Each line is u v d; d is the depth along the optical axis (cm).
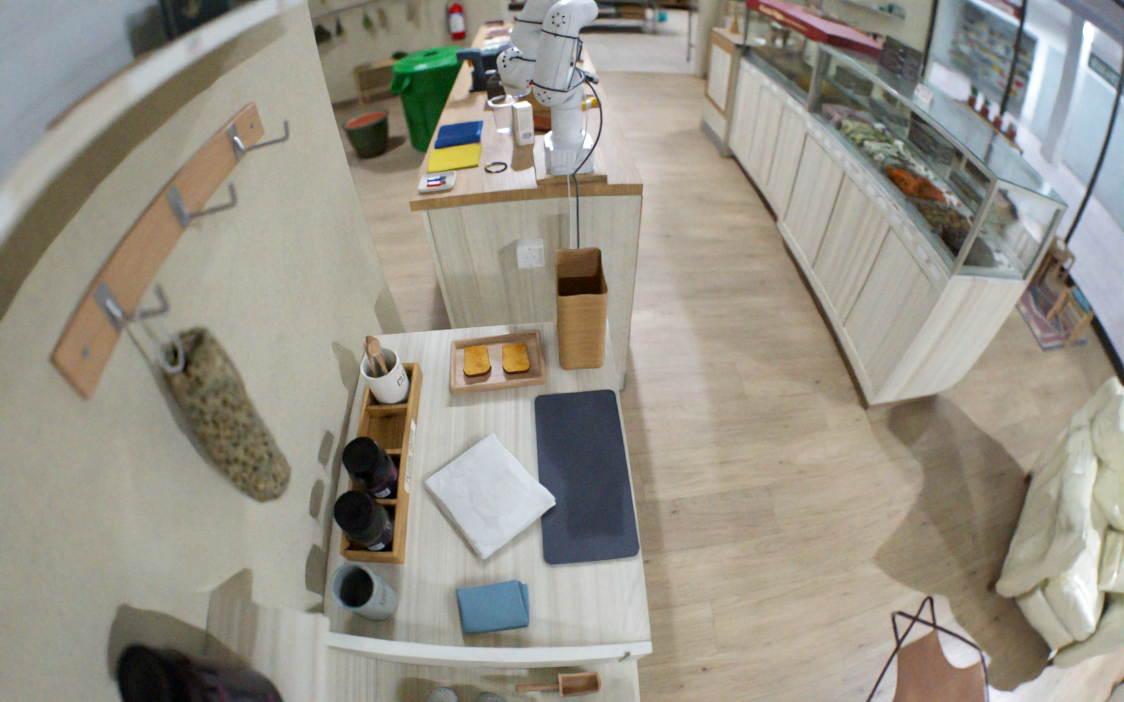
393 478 65.5
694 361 198.5
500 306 152.2
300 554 54.5
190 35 15.4
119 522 24.1
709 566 144.7
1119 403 71.7
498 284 144.9
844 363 193.6
